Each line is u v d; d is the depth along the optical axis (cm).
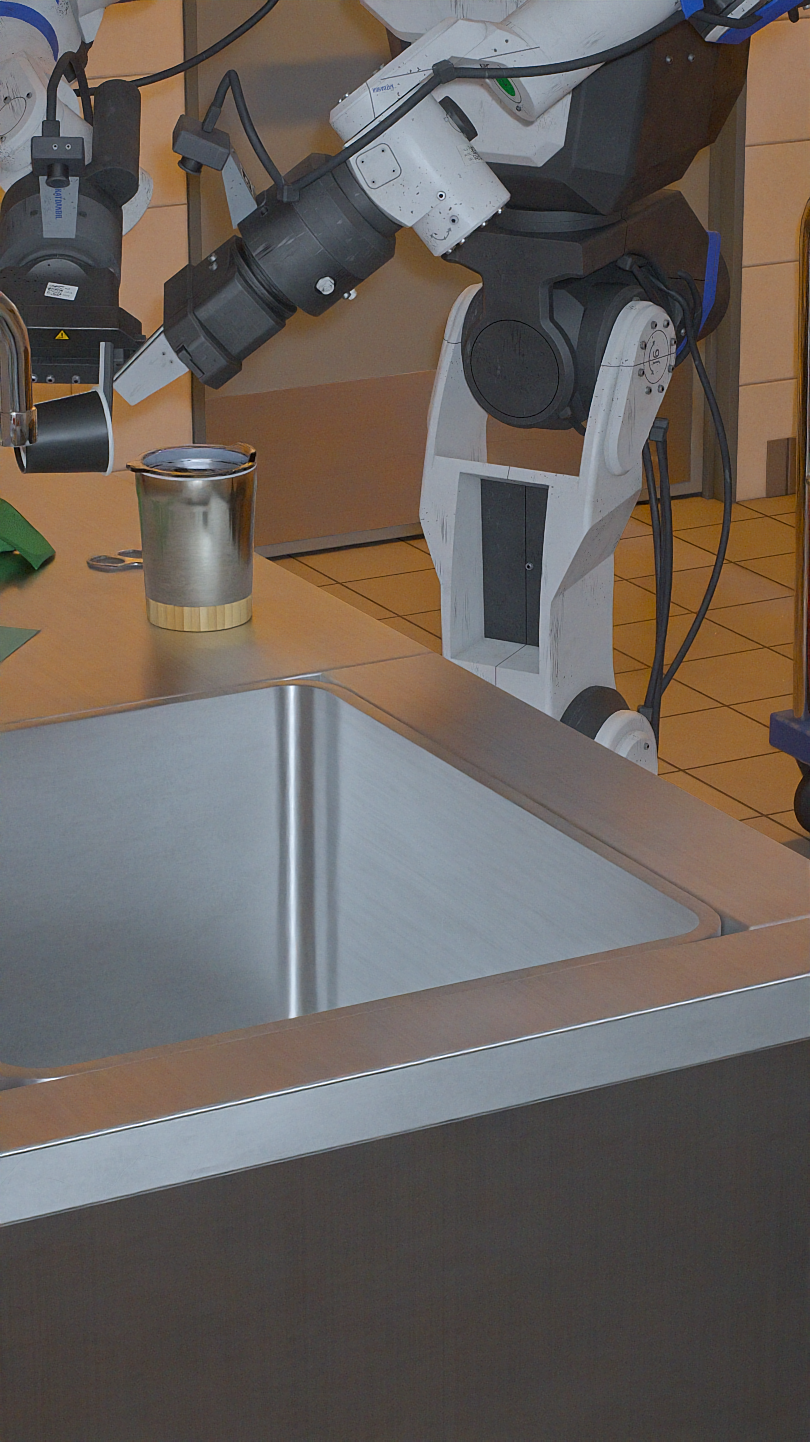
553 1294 200.6
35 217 260.9
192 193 559.6
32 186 263.1
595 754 230.4
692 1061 195.0
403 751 234.4
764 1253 207.0
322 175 243.1
